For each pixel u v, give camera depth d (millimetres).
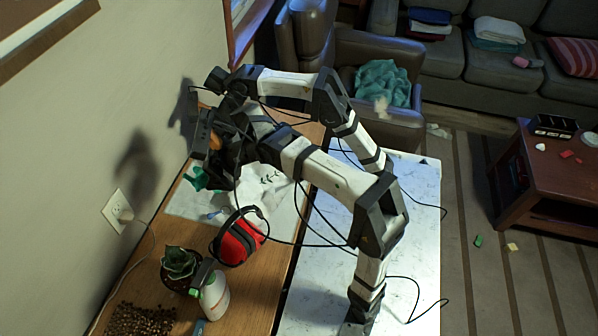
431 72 2299
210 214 962
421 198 1098
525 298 1691
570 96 2182
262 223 983
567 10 2313
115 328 779
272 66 2010
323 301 876
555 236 1926
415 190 1117
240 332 798
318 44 1508
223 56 1242
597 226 1845
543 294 1708
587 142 1763
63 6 531
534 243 1890
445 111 2571
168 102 932
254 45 1577
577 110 2284
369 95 1776
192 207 1004
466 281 1732
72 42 574
